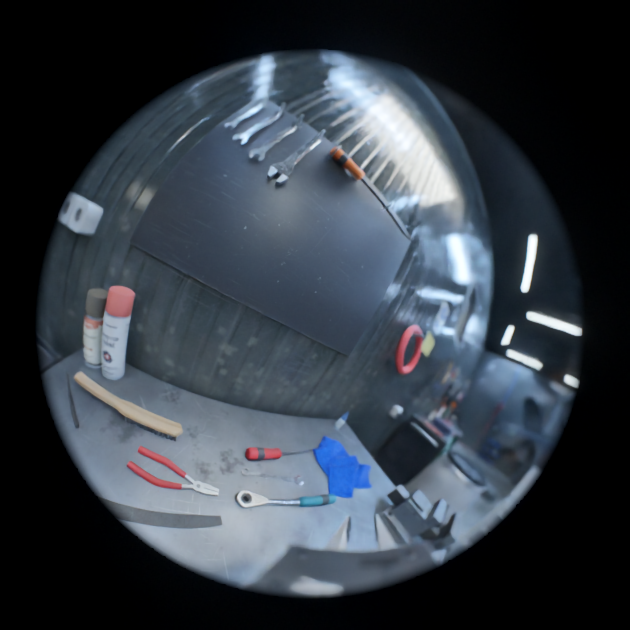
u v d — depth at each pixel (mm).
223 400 419
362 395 699
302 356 482
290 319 415
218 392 404
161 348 302
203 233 266
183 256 263
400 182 419
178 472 142
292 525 149
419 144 381
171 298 286
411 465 886
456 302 925
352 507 226
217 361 378
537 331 1396
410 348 756
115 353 179
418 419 1088
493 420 2768
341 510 212
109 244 163
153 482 94
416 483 641
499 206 829
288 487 240
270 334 417
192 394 344
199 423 280
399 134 332
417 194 468
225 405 391
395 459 1032
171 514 68
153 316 275
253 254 327
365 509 224
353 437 560
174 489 113
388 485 328
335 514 198
